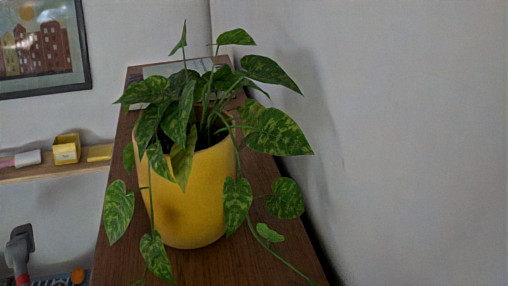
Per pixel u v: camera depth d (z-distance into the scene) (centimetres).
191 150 55.6
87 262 218.9
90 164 193.0
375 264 46.5
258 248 63.8
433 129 33.6
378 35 41.1
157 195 62.5
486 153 28.0
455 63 30.3
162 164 56.4
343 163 53.0
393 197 41.1
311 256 61.6
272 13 82.2
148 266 56.8
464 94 29.6
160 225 64.6
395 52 38.3
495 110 26.9
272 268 60.2
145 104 108.4
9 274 216.2
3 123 203.1
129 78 121.5
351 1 46.5
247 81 71.1
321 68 57.8
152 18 201.0
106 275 61.6
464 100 29.7
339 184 55.1
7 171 193.6
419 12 34.1
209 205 62.5
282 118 55.8
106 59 202.3
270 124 56.3
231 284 58.4
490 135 27.5
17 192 209.4
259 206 72.1
